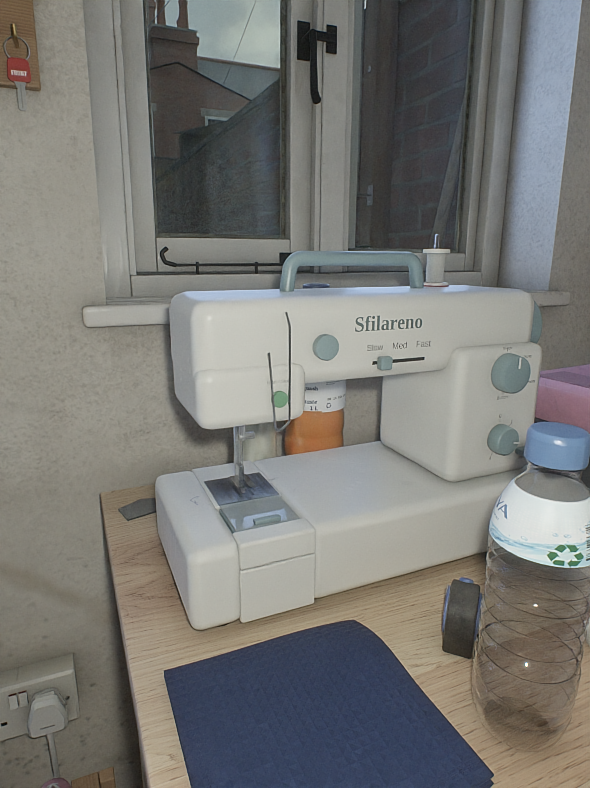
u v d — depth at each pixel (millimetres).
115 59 712
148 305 659
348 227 934
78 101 599
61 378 661
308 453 601
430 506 483
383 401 607
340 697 356
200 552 402
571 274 973
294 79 835
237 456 508
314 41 792
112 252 766
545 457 286
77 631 748
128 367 691
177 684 368
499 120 979
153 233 805
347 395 837
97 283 652
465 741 321
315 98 799
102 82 711
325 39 807
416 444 555
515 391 495
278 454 812
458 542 506
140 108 758
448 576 506
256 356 416
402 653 407
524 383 497
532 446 292
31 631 721
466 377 489
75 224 627
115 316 643
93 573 738
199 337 398
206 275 829
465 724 344
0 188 589
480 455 519
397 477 536
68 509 703
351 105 883
